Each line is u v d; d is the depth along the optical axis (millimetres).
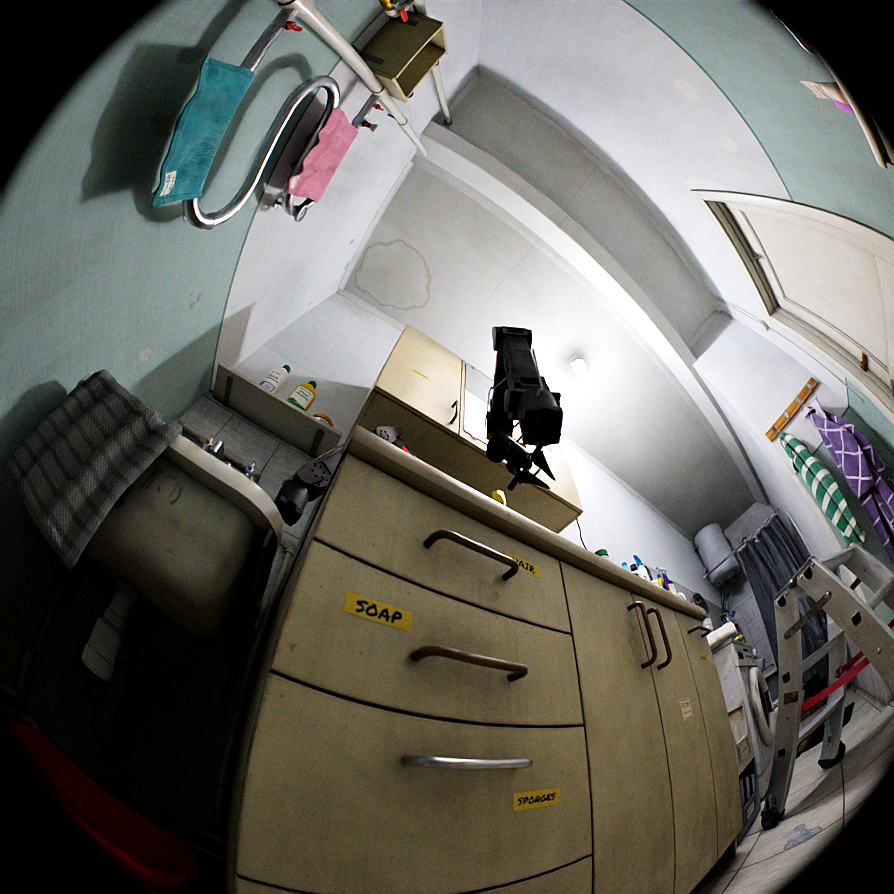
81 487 206
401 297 2192
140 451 307
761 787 422
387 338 2099
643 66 466
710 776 346
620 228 1804
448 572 401
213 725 423
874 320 414
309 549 310
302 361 1423
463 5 439
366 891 97
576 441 2879
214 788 314
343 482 394
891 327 312
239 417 1000
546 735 303
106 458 253
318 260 1405
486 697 306
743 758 483
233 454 903
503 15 521
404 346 1238
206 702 449
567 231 1719
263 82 293
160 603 358
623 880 145
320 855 111
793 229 628
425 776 212
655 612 588
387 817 166
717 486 3182
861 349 594
